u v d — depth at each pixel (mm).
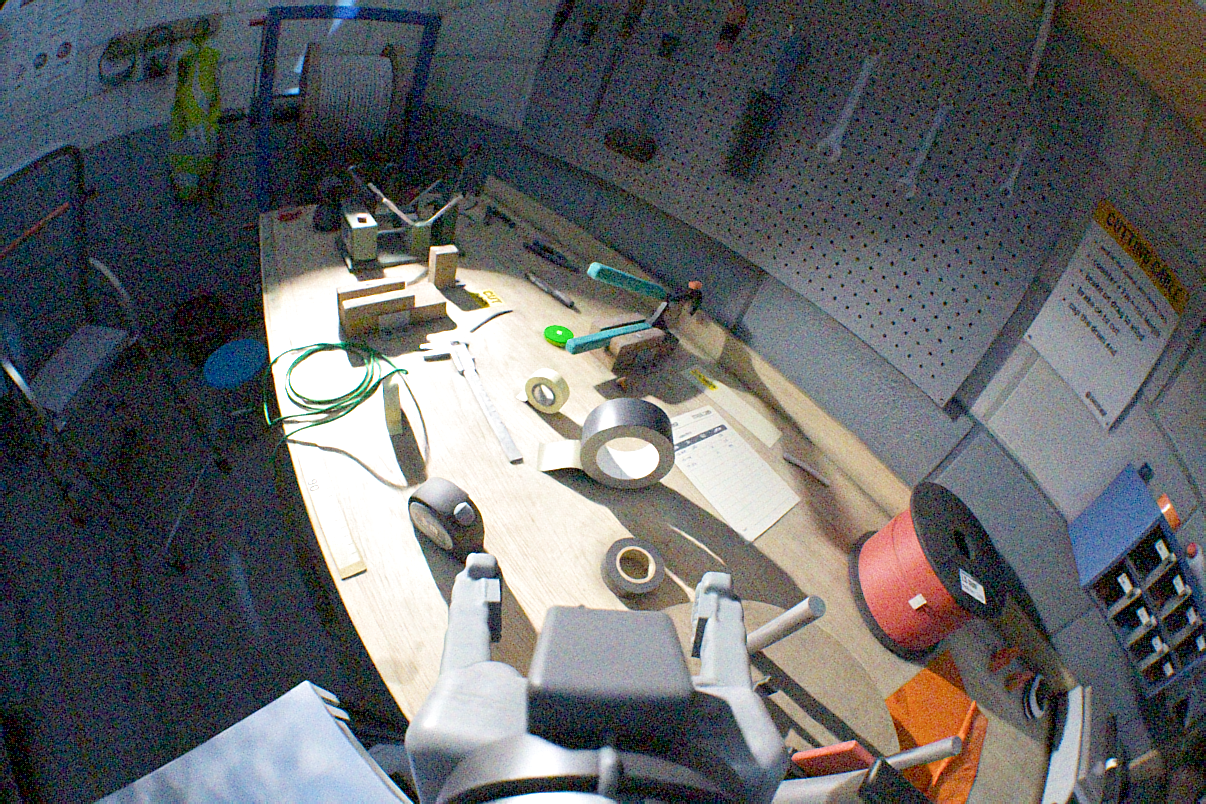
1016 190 311
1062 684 306
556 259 881
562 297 746
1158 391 199
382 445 411
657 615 91
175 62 565
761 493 534
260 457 1175
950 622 336
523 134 977
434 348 548
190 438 1074
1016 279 354
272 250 621
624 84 708
